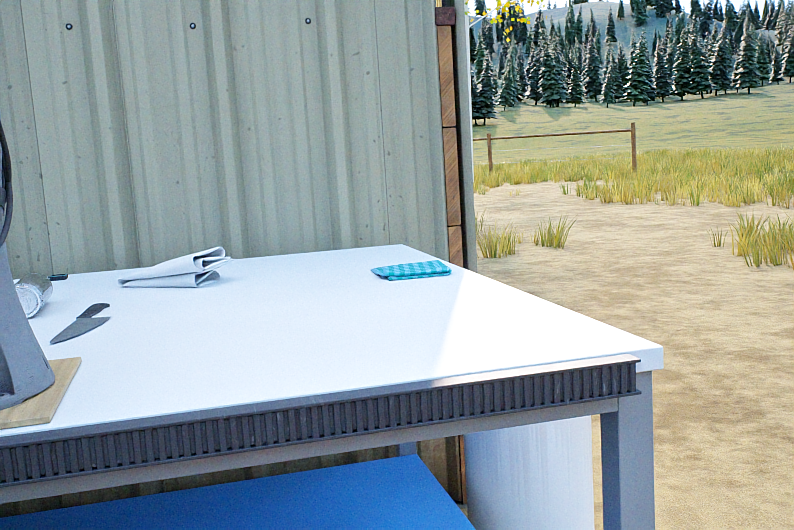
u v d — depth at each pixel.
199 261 1.701
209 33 2.165
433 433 0.978
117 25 2.125
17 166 2.103
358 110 2.314
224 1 2.171
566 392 0.970
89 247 2.172
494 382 0.946
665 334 4.432
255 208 2.272
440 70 2.322
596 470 2.697
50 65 2.092
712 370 3.723
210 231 2.248
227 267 2.022
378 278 1.704
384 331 1.210
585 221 10.474
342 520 1.915
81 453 0.846
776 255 6.840
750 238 7.041
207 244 2.250
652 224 9.669
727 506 2.383
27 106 2.091
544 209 12.594
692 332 4.439
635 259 7.100
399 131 2.350
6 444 0.824
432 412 0.933
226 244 2.248
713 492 2.480
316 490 2.094
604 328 1.143
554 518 2.008
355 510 1.964
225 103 2.187
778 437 2.881
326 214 2.325
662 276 6.194
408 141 2.357
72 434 0.842
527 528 2.011
